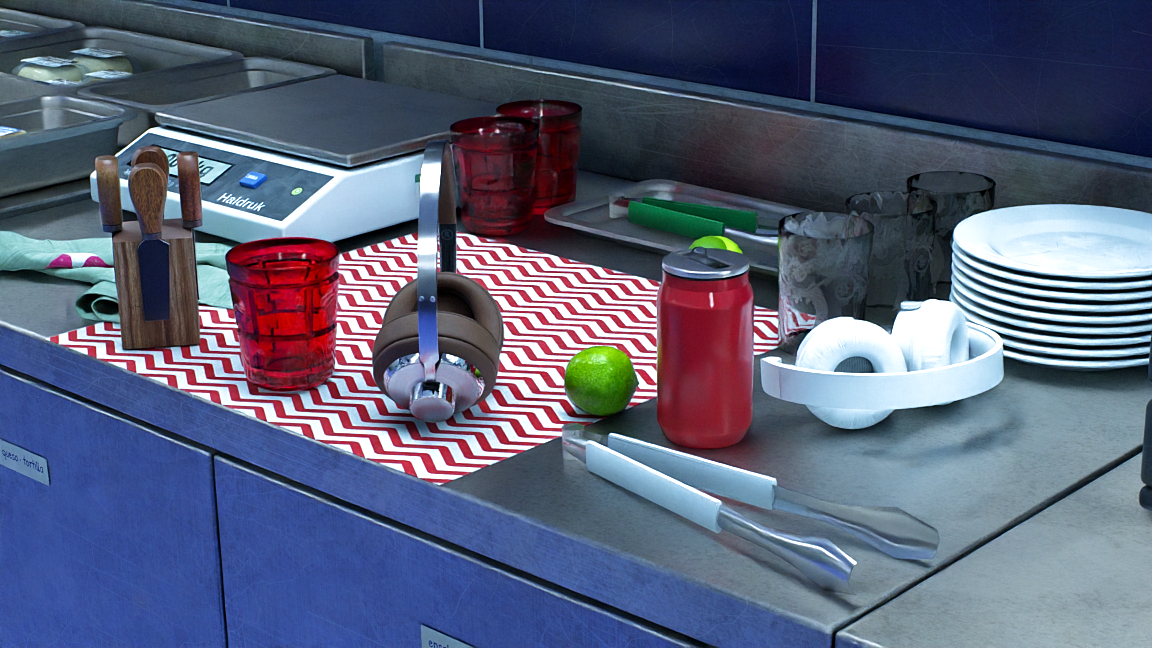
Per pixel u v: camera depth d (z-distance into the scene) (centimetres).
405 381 138.3
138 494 156.9
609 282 172.5
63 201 204.3
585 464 134.2
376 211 186.0
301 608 145.4
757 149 194.0
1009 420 140.7
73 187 207.1
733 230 179.4
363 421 142.0
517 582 128.2
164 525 155.4
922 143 180.8
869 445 136.7
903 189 183.4
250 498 146.4
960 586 115.9
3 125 215.2
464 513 130.1
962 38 179.7
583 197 200.2
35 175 204.7
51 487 165.9
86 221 194.4
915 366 139.8
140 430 154.4
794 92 194.0
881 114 187.7
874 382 133.8
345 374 151.3
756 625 114.7
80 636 168.8
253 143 191.4
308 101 204.8
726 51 198.5
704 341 133.3
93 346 158.4
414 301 146.2
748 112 193.6
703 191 194.2
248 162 189.4
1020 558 119.3
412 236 187.1
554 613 126.5
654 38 204.5
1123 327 145.3
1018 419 140.8
